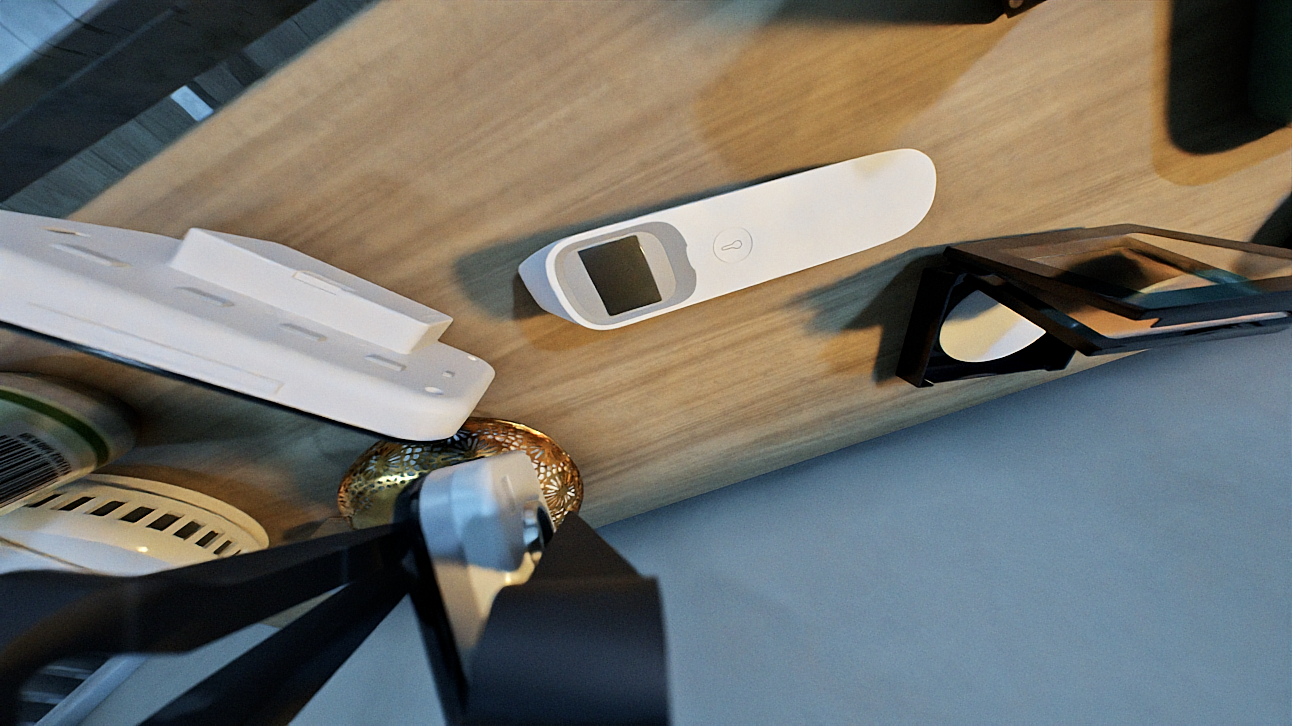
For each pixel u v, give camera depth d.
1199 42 0.123
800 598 0.185
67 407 0.152
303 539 0.244
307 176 0.126
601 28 0.110
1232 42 0.124
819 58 0.118
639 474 0.231
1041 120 0.133
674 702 0.170
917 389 0.206
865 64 0.120
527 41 0.111
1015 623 0.145
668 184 0.136
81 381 0.165
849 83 0.123
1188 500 0.155
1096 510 0.165
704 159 0.132
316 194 0.130
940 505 0.195
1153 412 0.191
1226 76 0.129
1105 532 0.158
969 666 0.140
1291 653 0.114
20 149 0.176
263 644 0.070
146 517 0.187
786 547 0.211
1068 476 0.182
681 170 0.134
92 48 0.144
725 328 0.174
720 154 0.132
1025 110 0.131
